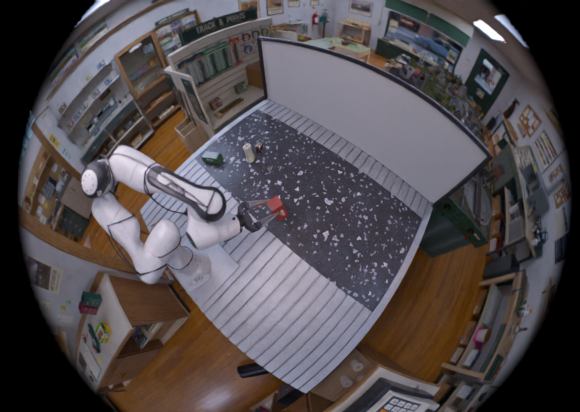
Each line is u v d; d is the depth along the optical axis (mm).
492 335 614
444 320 1162
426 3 1399
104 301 518
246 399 896
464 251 1488
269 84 1175
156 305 924
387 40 3285
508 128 1571
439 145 647
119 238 353
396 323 1250
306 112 1175
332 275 775
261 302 724
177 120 2483
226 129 1182
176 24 1429
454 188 697
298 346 629
